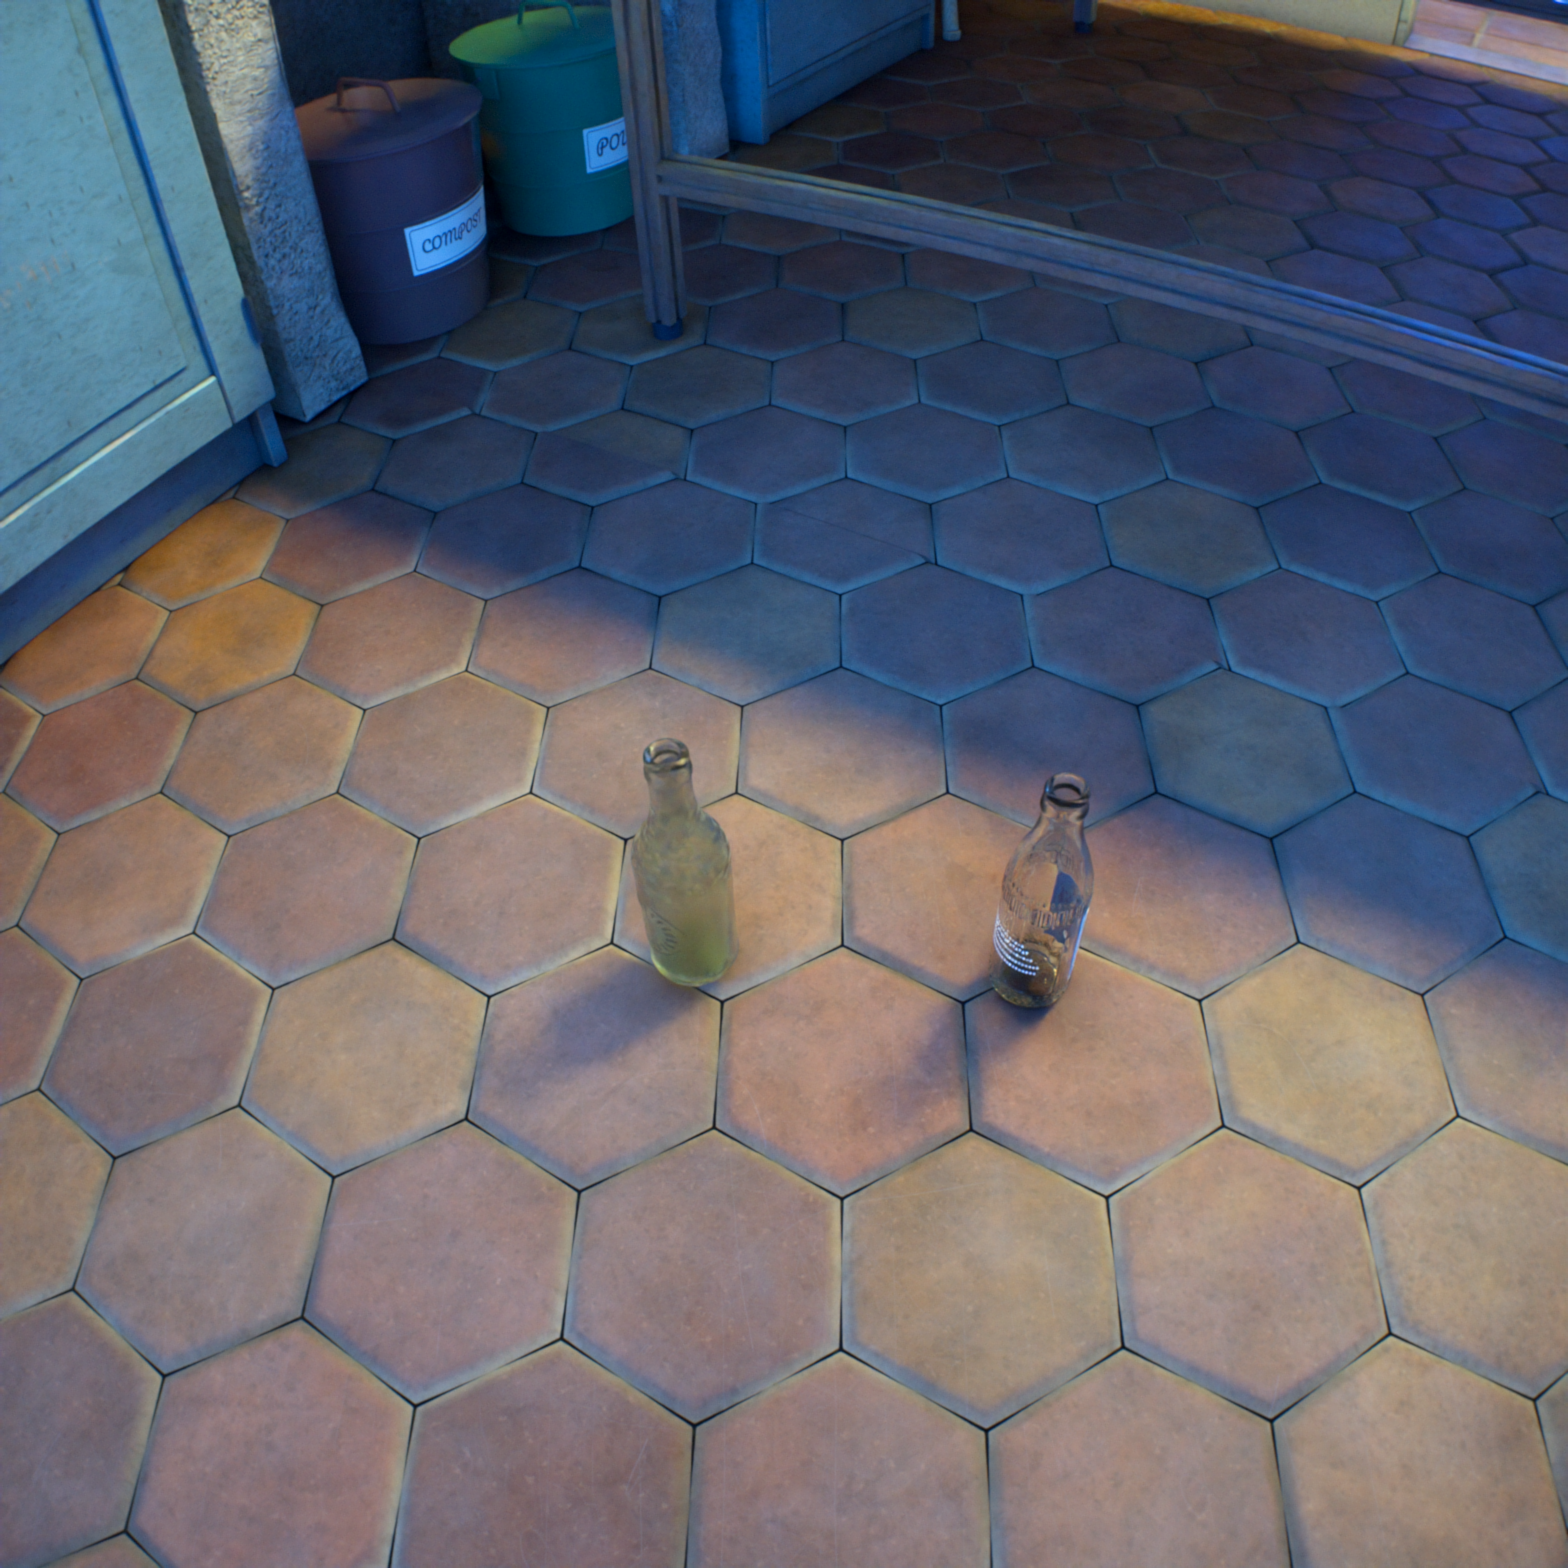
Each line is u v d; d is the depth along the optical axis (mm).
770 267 1543
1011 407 1296
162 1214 743
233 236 1206
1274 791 927
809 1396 658
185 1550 605
